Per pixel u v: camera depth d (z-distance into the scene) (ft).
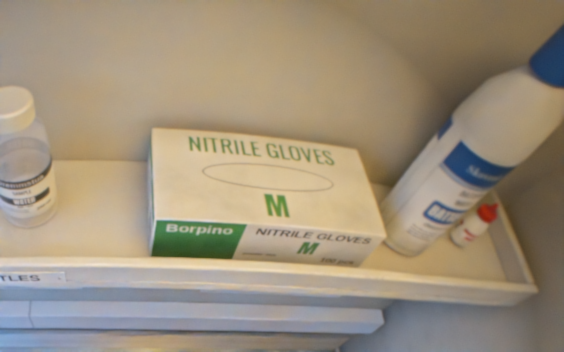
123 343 3.367
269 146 1.411
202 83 1.285
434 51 1.092
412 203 1.345
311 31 1.073
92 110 1.394
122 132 1.497
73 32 1.099
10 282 1.414
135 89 1.312
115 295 2.730
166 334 3.235
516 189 1.634
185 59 1.197
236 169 1.358
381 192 1.672
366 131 1.426
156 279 1.426
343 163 1.413
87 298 2.763
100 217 1.525
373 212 1.340
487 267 1.581
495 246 1.616
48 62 1.195
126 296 2.745
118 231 1.507
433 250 1.584
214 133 1.415
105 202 1.550
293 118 1.405
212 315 2.800
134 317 2.772
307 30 1.071
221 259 1.480
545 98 0.902
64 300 2.784
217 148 1.388
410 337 2.601
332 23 1.043
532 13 0.996
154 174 1.329
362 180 1.391
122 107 1.385
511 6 0.979
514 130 0.955
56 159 1.618
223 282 1.445
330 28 1.058
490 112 0.972
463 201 1.207
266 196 1.325
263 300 2.802
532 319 1.636
